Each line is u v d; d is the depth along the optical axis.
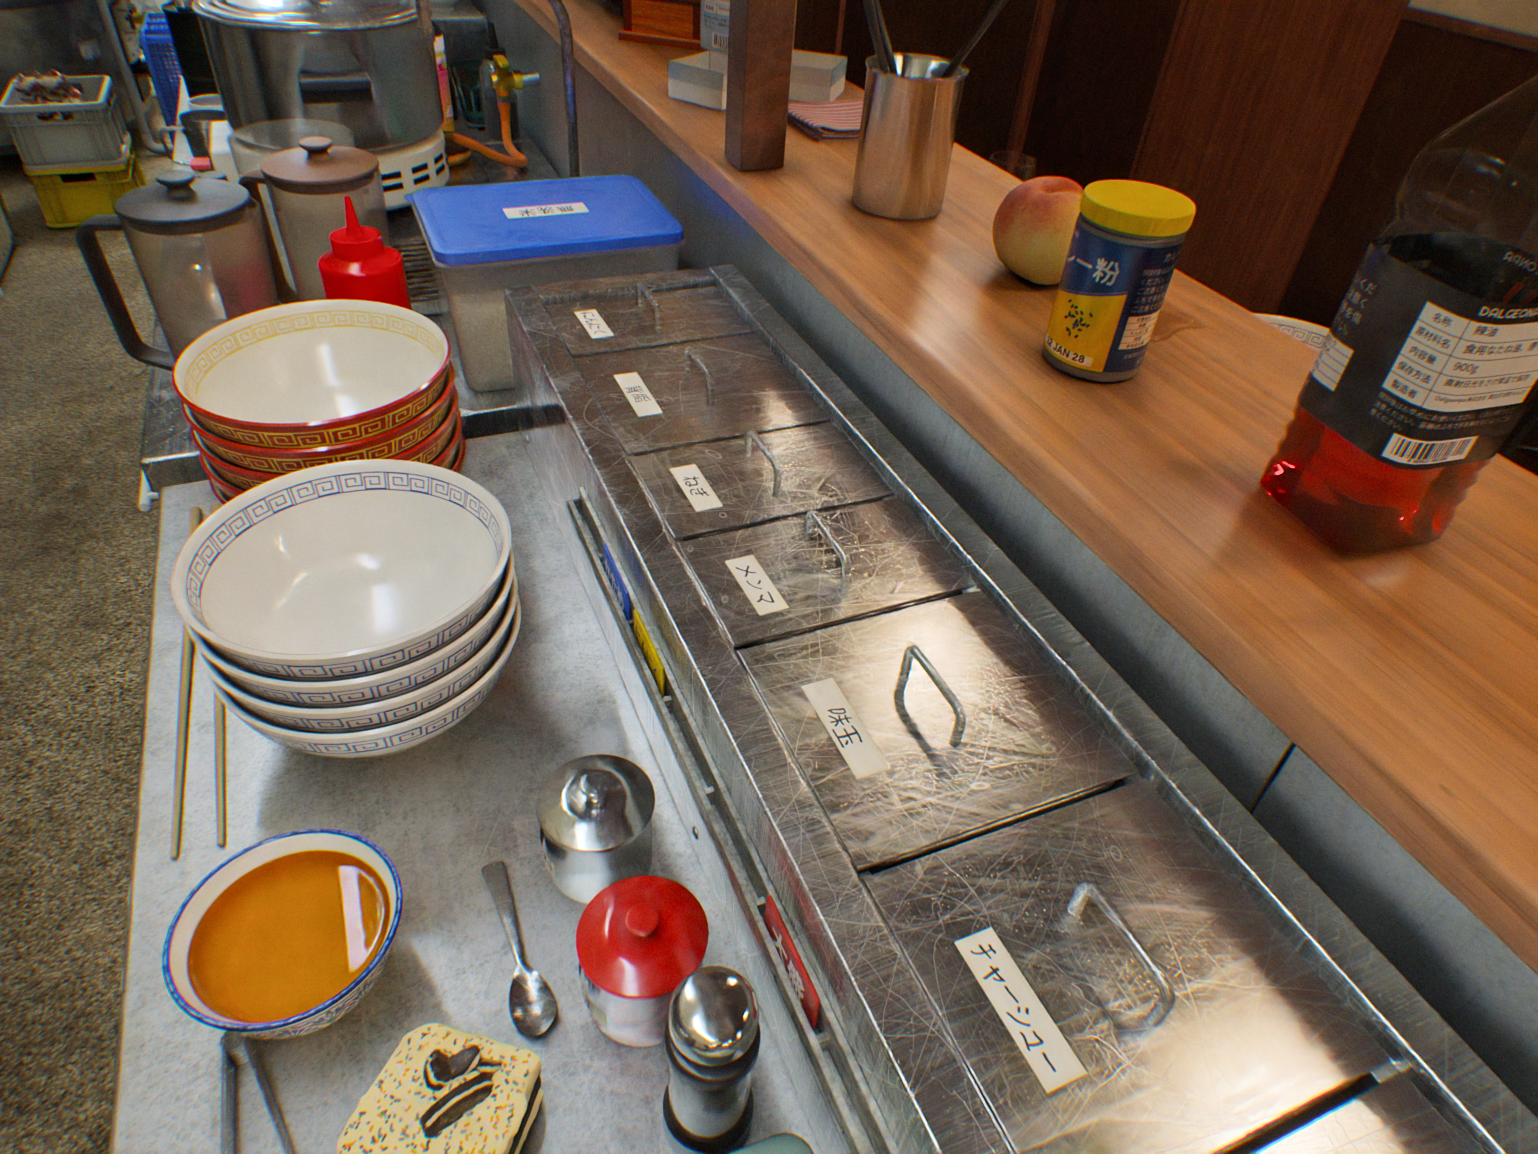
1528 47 2.311
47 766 1.620
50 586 1.953
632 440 0.742
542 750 0.706
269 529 0.676
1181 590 0.503
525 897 0.615
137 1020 0.542
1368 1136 0.385
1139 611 0.564
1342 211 2.826
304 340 0.842
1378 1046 0.413
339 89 1.269
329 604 0.686
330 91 1.288
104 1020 1.312
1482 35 2.395
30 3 3.358
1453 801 0.401
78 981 1.350
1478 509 0.573
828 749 0.520
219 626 0.608
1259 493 0.571
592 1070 0.537
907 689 0.558
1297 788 0.484
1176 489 0.569
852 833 0.480
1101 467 0.583
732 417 0.778
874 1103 0.412
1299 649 0.468
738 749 0.507
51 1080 1.250
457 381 1.105
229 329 0.799
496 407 1.067
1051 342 0.671
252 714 0.638
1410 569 0.523
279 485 0.677
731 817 0.524
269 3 1.280
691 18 1.335
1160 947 0.443
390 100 1.344
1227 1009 0.422
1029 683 0.568
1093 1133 0.380
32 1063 1.264
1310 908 0.455
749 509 0.683
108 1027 1.305
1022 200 0.752
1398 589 0.509
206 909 0.537
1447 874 0.397
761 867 0.497
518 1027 0.546
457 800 0.668
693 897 0.550
